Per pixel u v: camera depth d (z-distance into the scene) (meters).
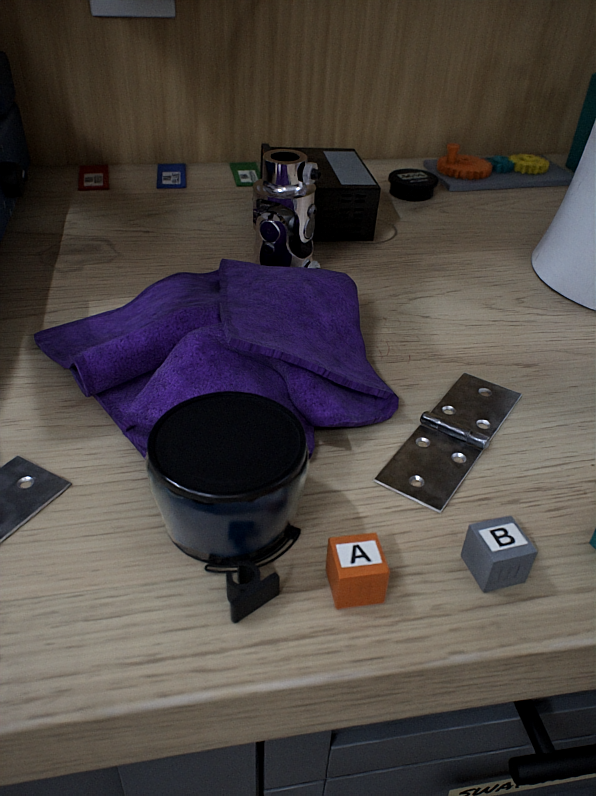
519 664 0.260
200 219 0.554
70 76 0.598
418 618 0.264
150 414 0.321
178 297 0.407
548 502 0.316
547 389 0.386
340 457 0.334
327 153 0.562
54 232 0.524
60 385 0.372
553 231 0.487
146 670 0.243
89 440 0.338
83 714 0.230
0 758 0.235
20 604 0.262
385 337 0.423
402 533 0.297
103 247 0.507
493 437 0.351
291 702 0.247
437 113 0.674
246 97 0.633
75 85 0.603
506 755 0.413
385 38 0.623
